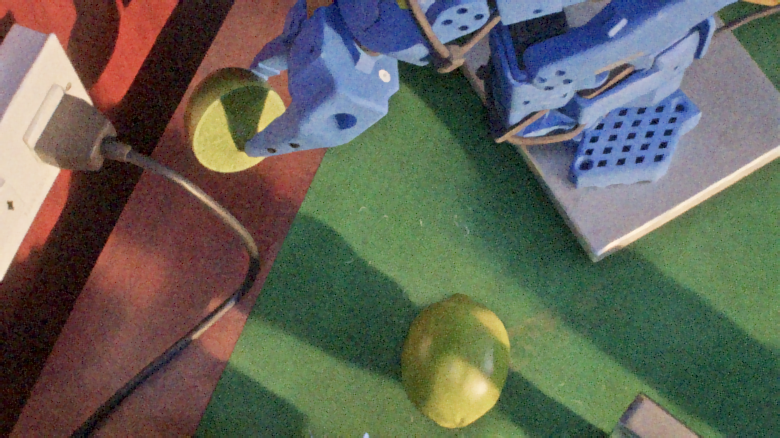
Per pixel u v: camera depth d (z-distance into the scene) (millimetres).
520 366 631
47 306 714
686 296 642
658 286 645
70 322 654
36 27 591
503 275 653
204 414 628
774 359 624
